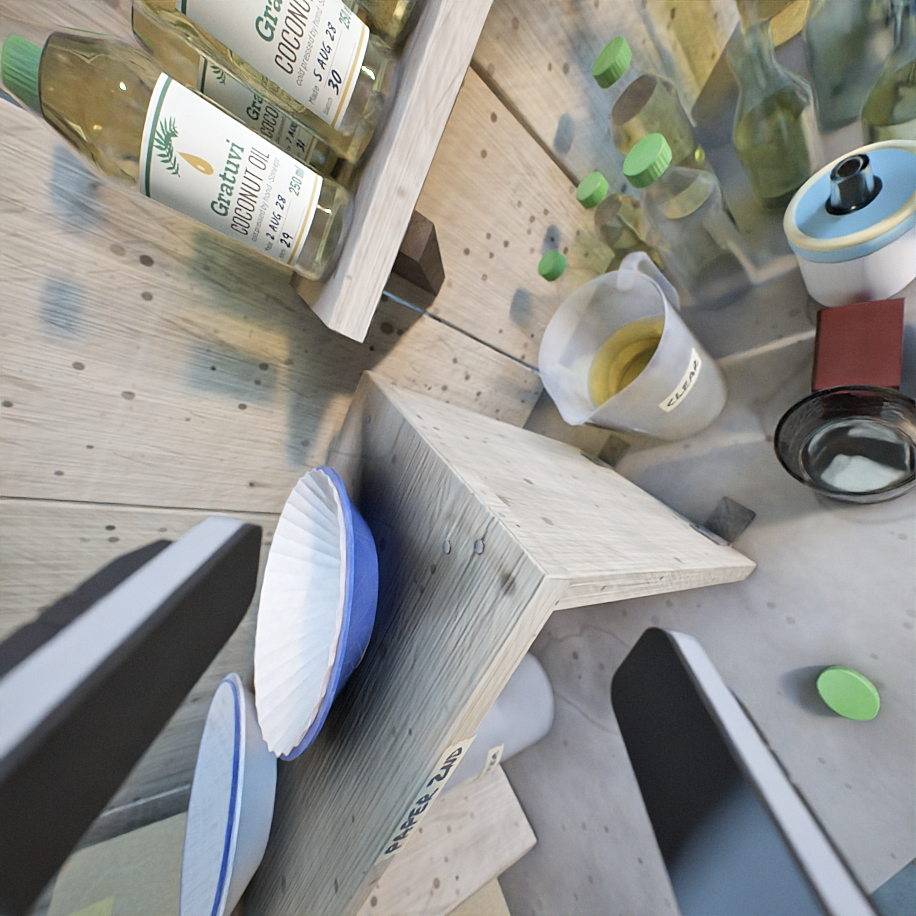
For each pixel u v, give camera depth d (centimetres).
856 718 27.4
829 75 39.1
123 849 51.3
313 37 16.5
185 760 59.5
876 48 36.4
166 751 56.5
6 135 24.6
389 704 18.6
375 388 29.1
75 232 28.0
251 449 42.1
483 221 43.7
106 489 36.7
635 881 37.3
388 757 17.7
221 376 37.3
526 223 46.6
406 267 30.1
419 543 19.6
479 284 47.2
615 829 39.6
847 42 38.4
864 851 26.9
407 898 36.2
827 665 30.2
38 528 35.4
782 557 33.8
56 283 28.7
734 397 39.6
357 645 19.5
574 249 52.2
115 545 39.5
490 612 14.6
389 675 19.1
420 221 22.9
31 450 32.5
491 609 14.6
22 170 25.5
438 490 19.3
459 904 38.1
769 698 32.5
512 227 45.9
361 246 19.3
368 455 27.3
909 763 26.2
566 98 42.0
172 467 38.8
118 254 29.7
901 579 28.2
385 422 26.2
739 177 44.1
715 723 5.1
